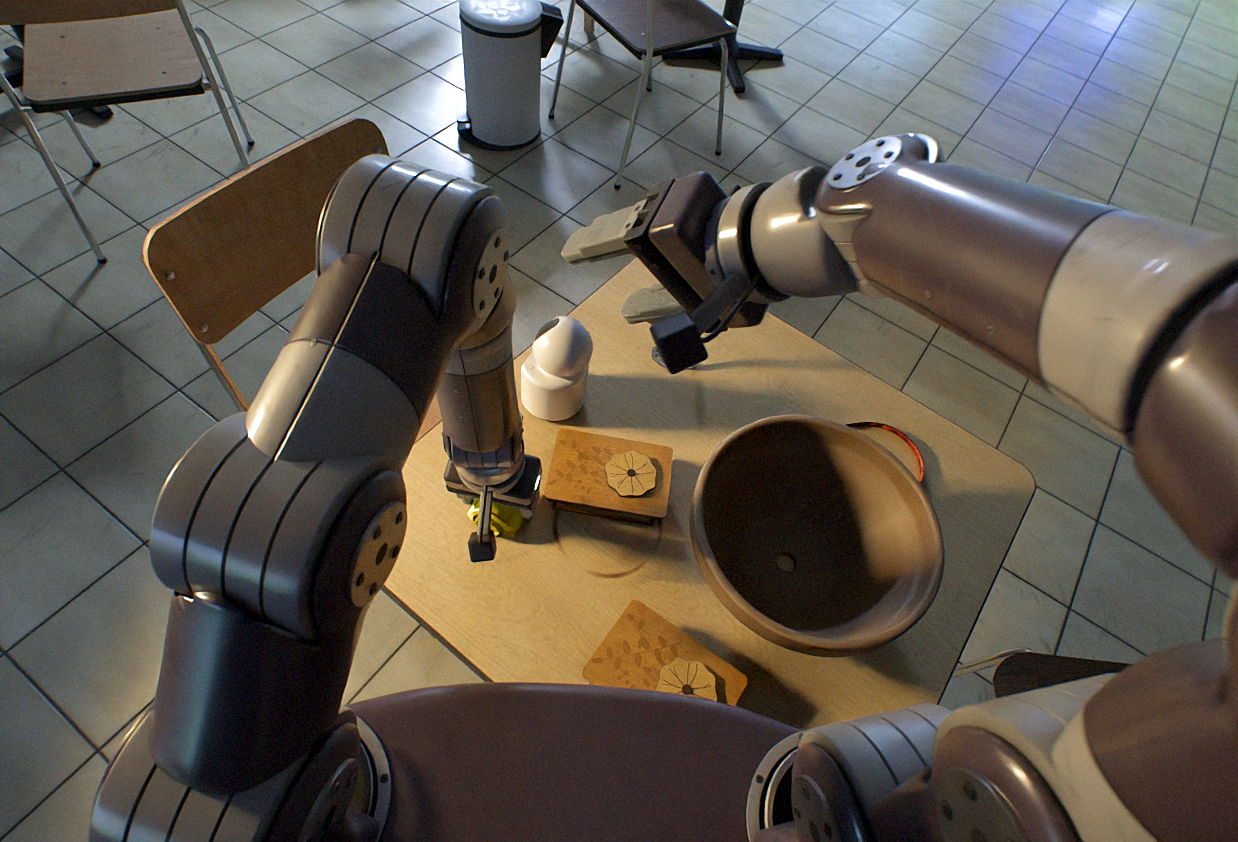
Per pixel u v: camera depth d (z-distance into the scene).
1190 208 2.751
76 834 1.246
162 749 0.336
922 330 2.201
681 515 0.905
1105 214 0.234
